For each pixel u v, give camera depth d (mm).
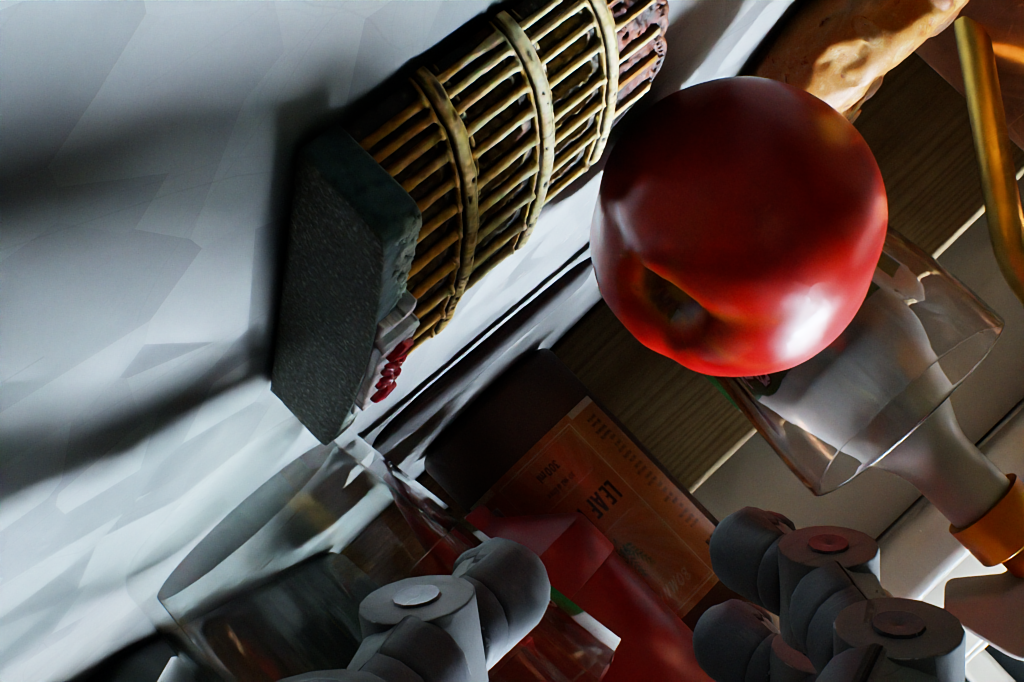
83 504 170
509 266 286
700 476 539
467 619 183
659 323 256
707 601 462
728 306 235
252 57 102
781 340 241
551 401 475
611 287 258
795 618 183
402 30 122
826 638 172
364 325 143
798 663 201
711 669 217
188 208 117
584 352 546
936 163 536
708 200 227
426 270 156
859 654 158
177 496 210
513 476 469
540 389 476
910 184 537
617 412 543
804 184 228
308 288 150
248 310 157
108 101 90
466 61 135
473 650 185
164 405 162
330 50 113
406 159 133
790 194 226
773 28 308
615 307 262
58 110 86
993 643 465
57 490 155
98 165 97
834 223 229
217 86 101
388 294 137
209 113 104
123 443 161
